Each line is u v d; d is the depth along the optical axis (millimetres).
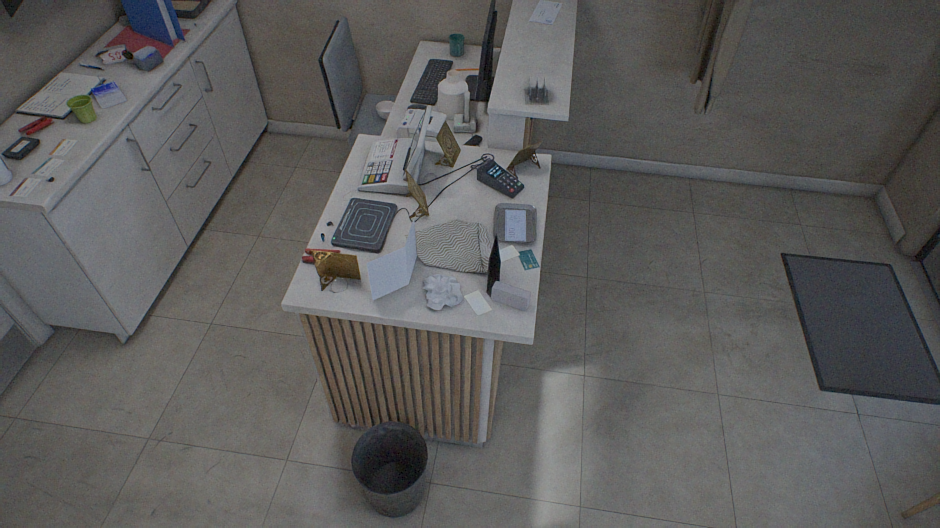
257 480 2424
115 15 3053
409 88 2990
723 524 2342
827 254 3307
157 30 2868
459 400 2190
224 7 3183
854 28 2936
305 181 3633
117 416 2598
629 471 2475
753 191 3643
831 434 2600
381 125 3240
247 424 2583
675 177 3717
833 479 2469
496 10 3135
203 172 3129
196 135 3092
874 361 2844
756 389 2740
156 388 2690
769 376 2786
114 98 2609
